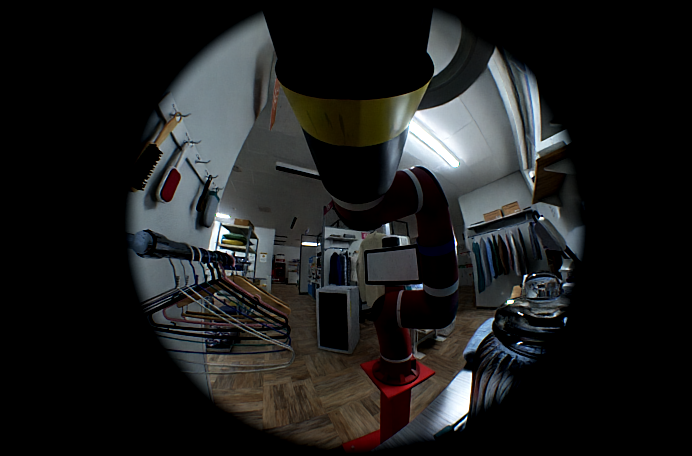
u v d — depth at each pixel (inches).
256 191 101.06
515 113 31.90
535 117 19.38
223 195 100.49
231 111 20.24
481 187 99.22
